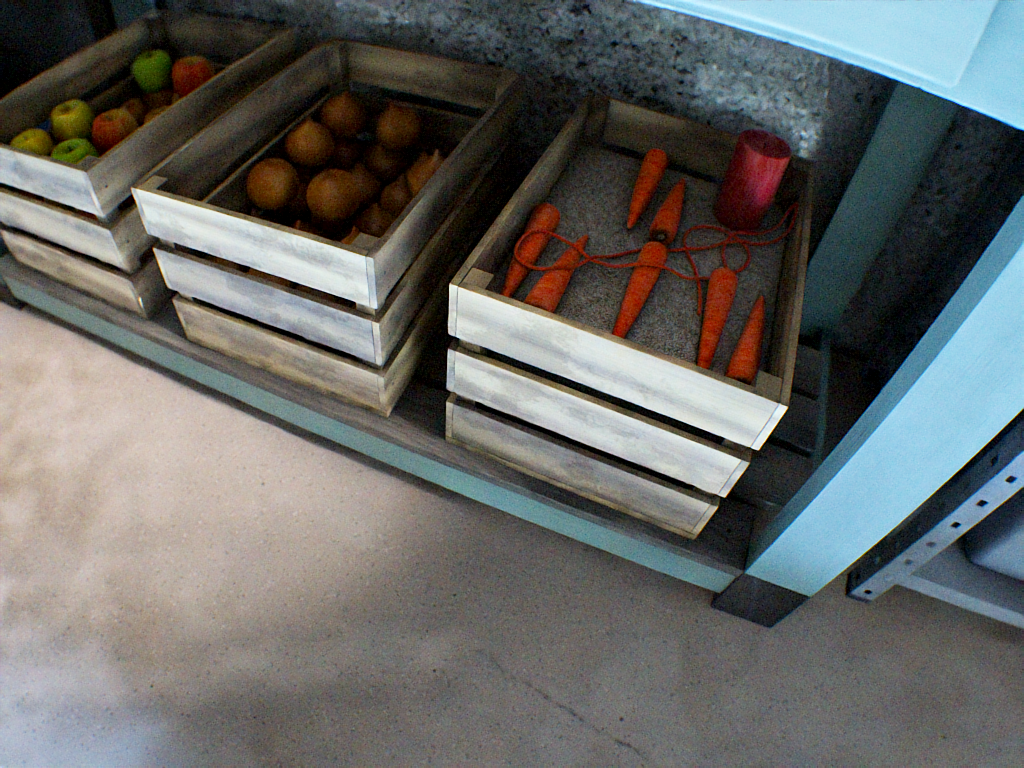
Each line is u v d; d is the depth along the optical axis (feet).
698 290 2.389
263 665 2.470
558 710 2.422
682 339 2.242
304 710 2.371
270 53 3.175
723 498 2.608
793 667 2.535
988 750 2.260
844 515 1.934
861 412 3.427
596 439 2.287
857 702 2.430
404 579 2.744
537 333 2.031
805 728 2.369
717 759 2.301
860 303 3.403
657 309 2.328
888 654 2.561
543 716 2.405
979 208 2.568
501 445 2.572
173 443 3.101
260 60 3.125
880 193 2.704
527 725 2.381
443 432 2.755
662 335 2.248
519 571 2.792
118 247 2.709
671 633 2.632
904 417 1.564
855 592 2.691
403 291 2.460
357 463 3.093
